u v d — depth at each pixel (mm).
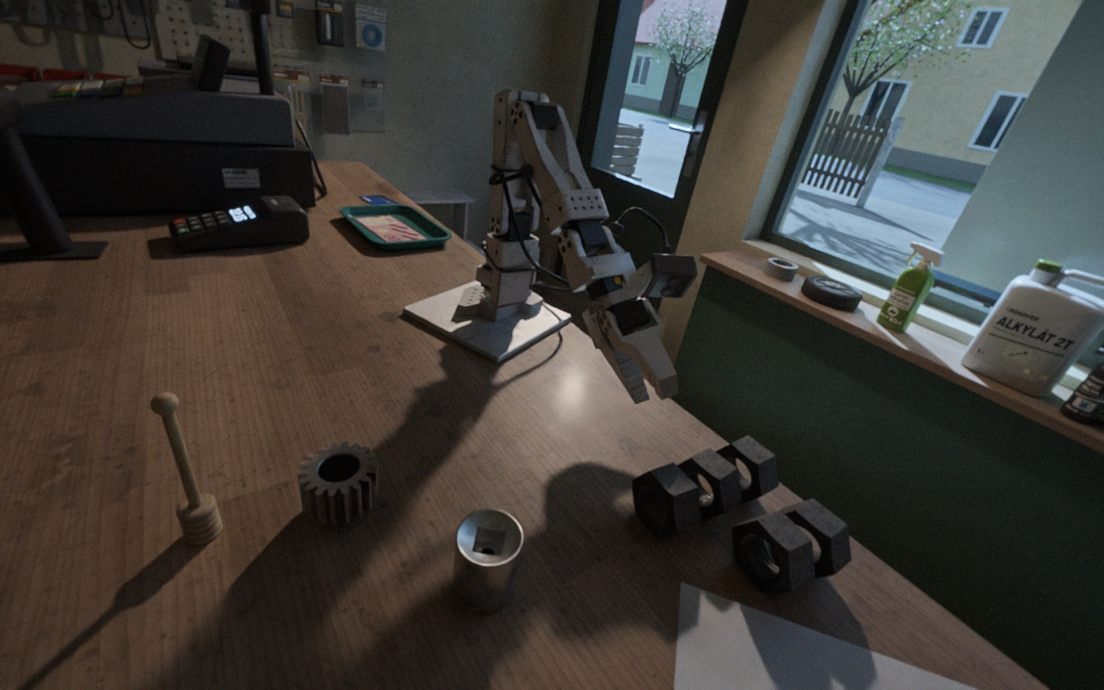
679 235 2336
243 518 325
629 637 294
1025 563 1249
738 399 1872
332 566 305
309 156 833
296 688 246
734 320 1825
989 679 304
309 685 248
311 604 283
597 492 392
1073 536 1167
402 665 263
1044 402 1196
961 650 318
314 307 582
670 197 2340
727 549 361
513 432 440
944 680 298
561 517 365
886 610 336
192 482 289
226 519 323
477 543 300
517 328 592
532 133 447
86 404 393
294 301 588
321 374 472
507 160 490
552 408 479
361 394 455
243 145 788
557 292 3001
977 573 1338
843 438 1572
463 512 355
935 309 1600
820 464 1650
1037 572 1233
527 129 449
